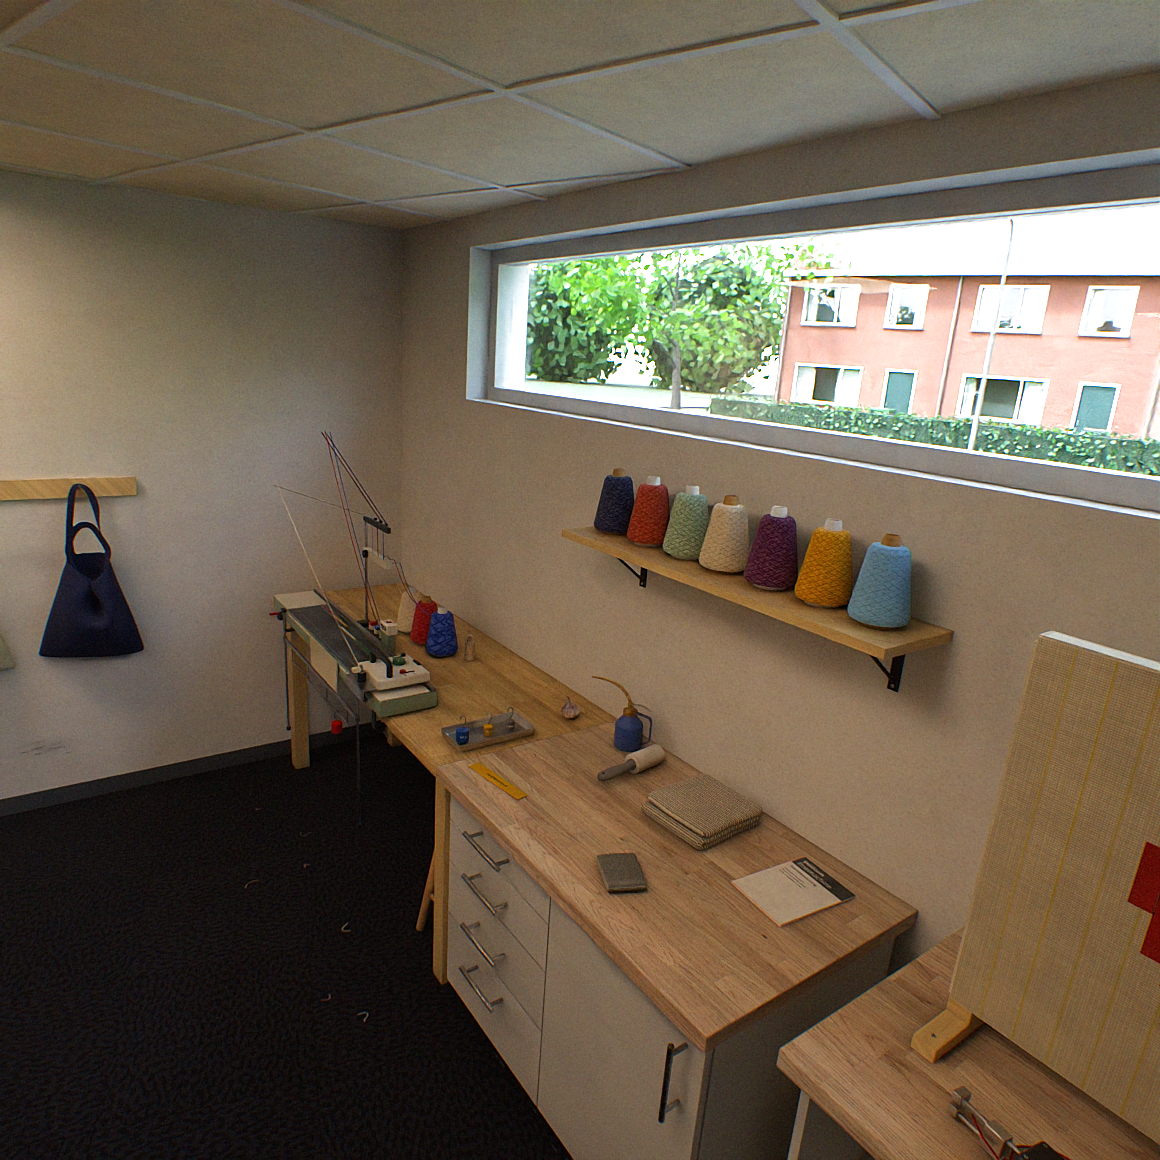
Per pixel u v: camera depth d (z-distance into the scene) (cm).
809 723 178.8
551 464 252.9
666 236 211.8
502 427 275.4
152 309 280.2
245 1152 178.8
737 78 129.4
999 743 143.2
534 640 273.5
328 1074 200.0
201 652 321.9
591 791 196.9
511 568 281.0
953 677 149.2
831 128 151.9
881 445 166.3
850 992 157.0
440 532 325.4
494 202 251.8
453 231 288.9
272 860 281.6
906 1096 113.3
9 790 294.2
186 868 273.8
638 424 229.5
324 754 357.1
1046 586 133.5
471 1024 218.5
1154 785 98.6
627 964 142.5
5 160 231.4
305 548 335.6
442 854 219.7
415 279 319.0
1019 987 115.8
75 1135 179.2
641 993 145.1
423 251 310.5
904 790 160.5
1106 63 111.6
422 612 282.5
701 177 187.2
